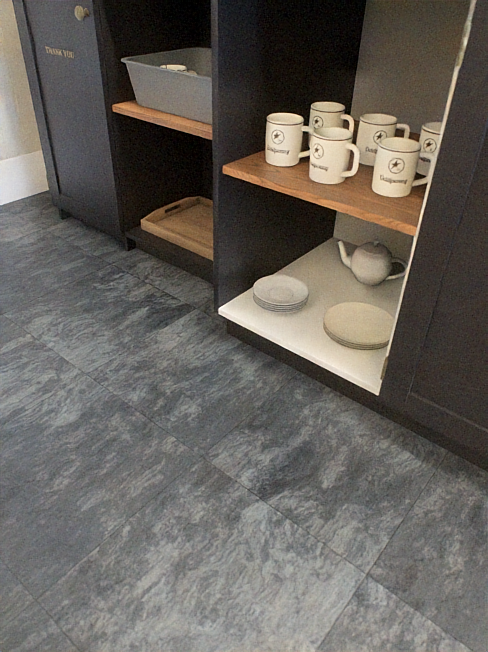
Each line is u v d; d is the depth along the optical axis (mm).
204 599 891
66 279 1718
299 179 1118
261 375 1359
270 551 965
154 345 1449
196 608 879
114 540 975
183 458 1134
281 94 1240
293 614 875
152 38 1606
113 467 1110
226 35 1033
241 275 1417
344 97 1462
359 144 1189
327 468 1122
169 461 1126
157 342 1460
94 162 1749
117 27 1501
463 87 760
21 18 1646
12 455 1129
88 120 1669
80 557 946
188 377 1345
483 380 961
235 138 1175
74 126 1732
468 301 911
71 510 1024
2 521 1001
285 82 1234
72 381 1323
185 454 1143
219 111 1102
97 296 1641
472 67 741
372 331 1287
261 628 856
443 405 1045
